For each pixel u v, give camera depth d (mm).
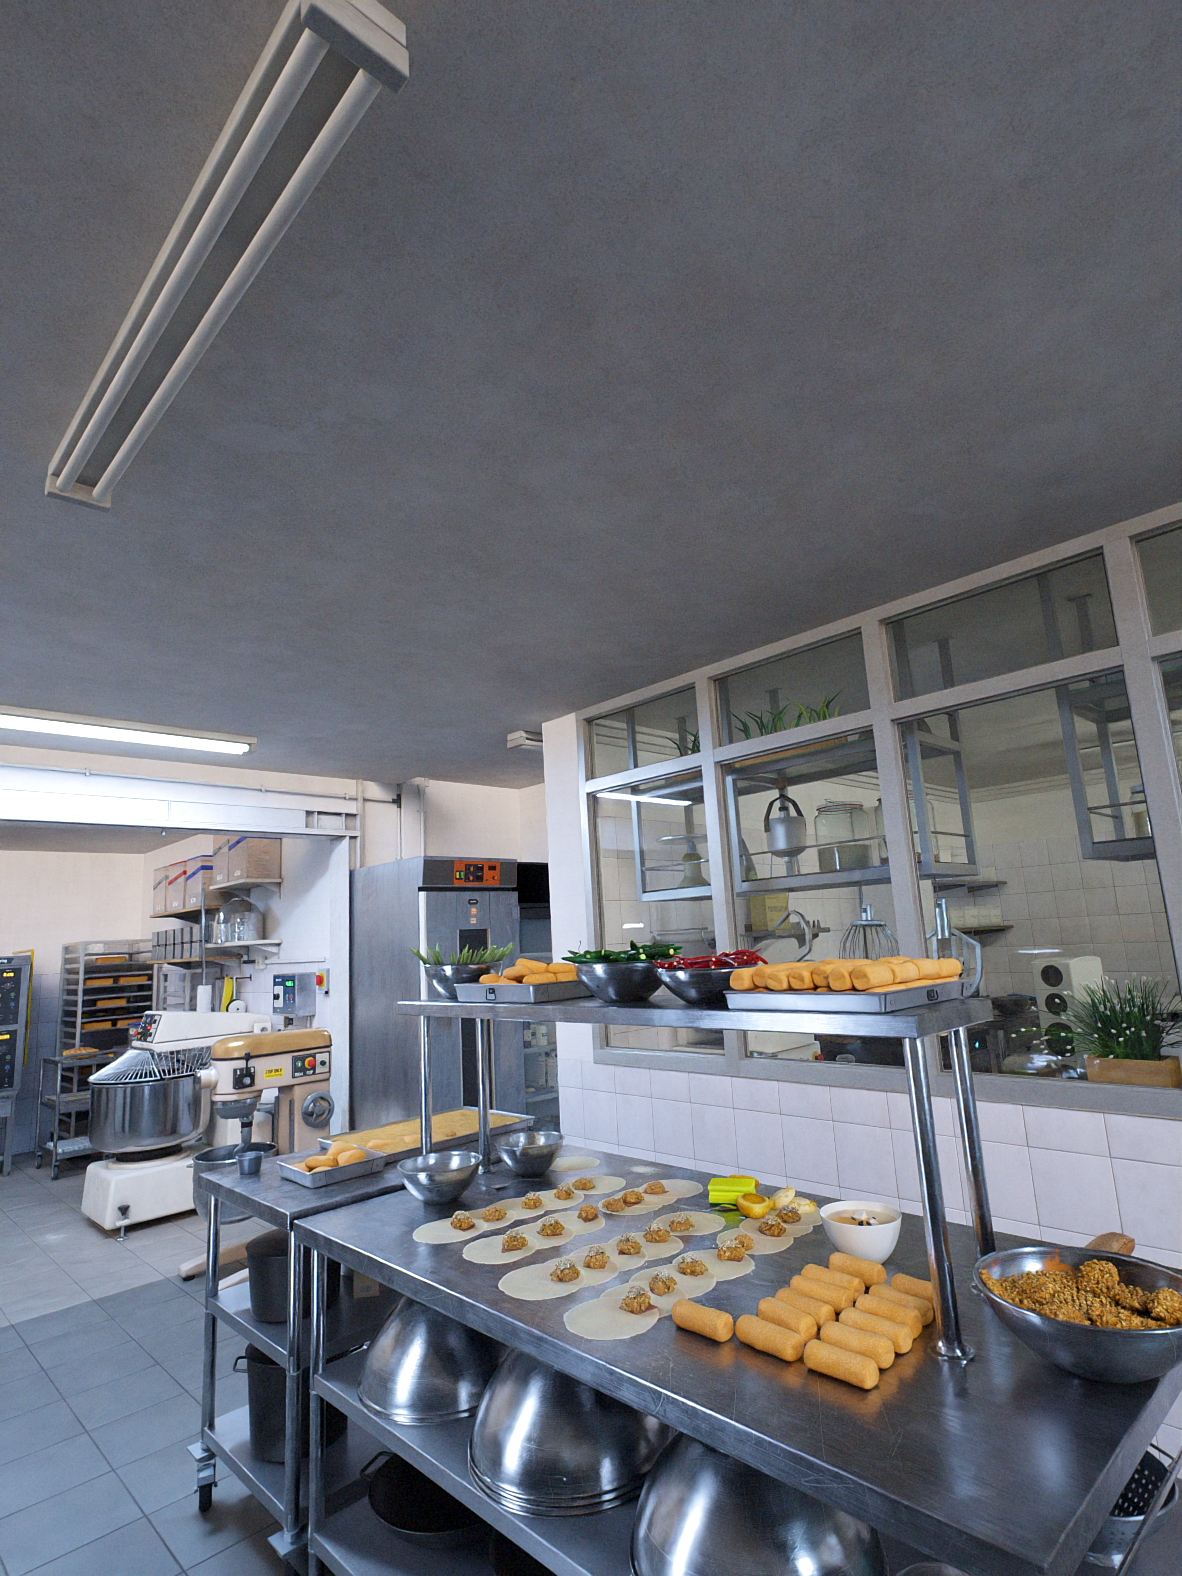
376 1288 2304
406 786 5223
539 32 966
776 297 1386
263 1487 2028
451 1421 1696
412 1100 4182
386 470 1818
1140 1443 1029
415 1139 2594
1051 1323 1098
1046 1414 1057
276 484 1849
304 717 3655
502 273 1305
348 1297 2303
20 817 3768
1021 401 1703
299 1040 4107
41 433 1632
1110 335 1525
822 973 1416
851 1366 1145
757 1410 1099
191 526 2007
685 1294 1458
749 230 1251
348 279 1300
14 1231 4762
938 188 1199
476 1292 1521
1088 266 1360
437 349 1461
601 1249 1618
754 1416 1085
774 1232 1707
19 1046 6218
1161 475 2025
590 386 1580
